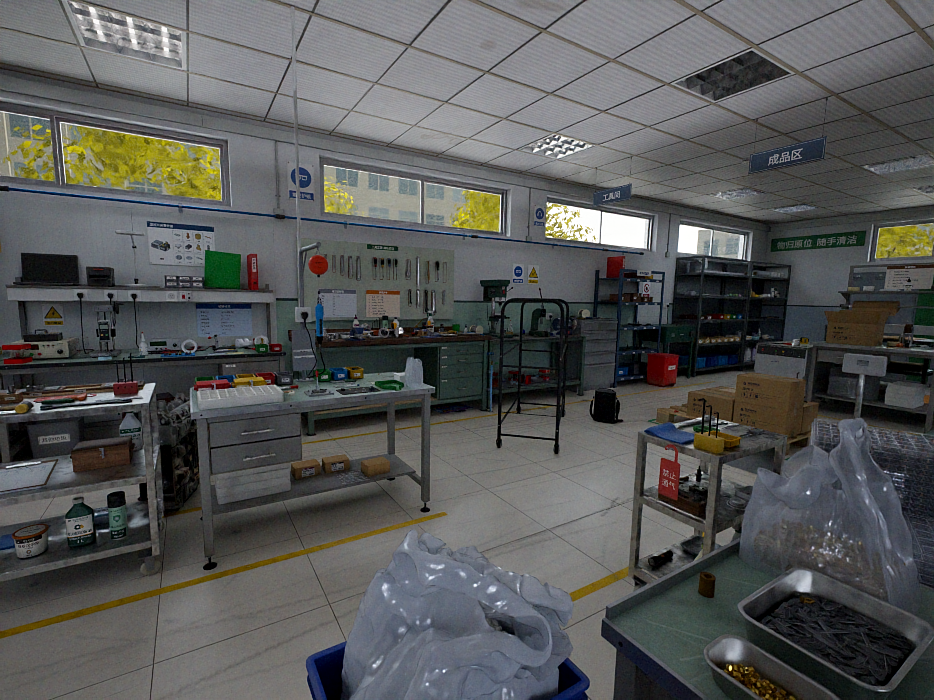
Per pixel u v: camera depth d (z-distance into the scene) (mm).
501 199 5769
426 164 4984
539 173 5699
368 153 4632
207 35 2766
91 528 1931
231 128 3972
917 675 634
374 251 4804
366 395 2351
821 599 758
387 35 2736
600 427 4453
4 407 1695
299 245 2614
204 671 1507
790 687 591
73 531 1894
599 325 6135
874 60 2909
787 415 3712
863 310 5290
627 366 6886
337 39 2779
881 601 697
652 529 2493
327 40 2793
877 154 4737
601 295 6776
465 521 2543
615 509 2722
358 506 2700
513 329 5967
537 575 2060
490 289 5327
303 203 4406
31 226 3407
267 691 1435
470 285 5532
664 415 4616
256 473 2370
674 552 1984
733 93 3421
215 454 2035
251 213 4092
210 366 4149
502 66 3078
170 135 3861
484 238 5457
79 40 2847
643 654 667
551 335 5674
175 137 3903
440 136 4438
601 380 6289
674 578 822
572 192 6161
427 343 4552
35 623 1708
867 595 711
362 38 2765
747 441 1714
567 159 5102
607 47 2816
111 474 1933
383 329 4487
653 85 3312
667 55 2893
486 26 2617
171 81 3381
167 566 2077
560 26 2609
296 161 2553
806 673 604
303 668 1526
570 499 2846
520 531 2446
